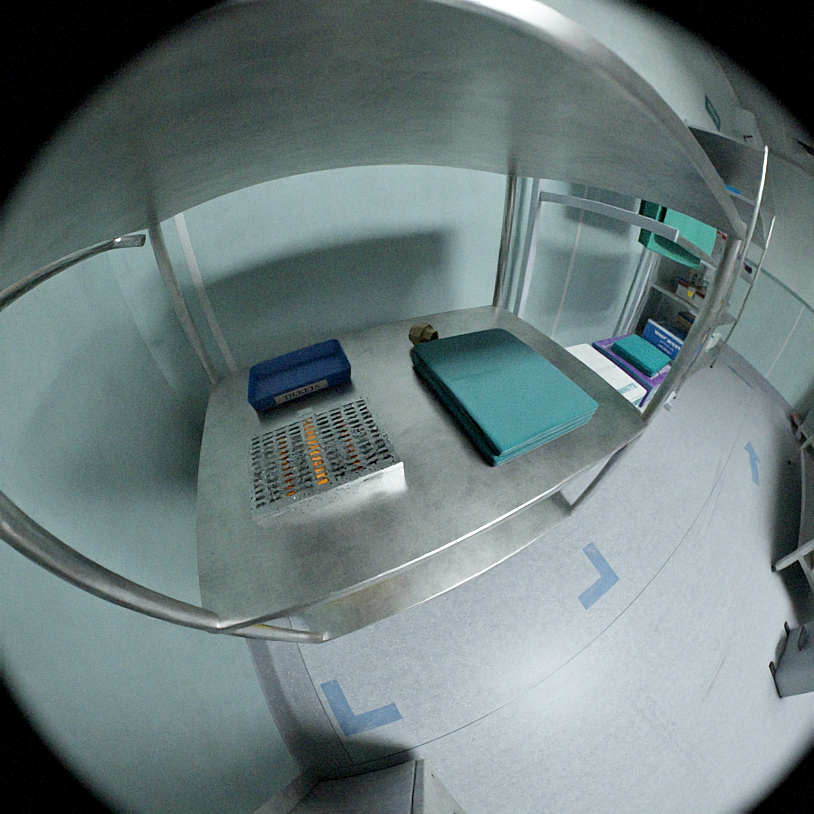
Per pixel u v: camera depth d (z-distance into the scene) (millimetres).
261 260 472
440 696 493
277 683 460
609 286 1044
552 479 327
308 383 406
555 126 88
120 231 117
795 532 585
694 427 1104
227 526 275
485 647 577
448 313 627
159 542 341
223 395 435
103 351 263
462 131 134
